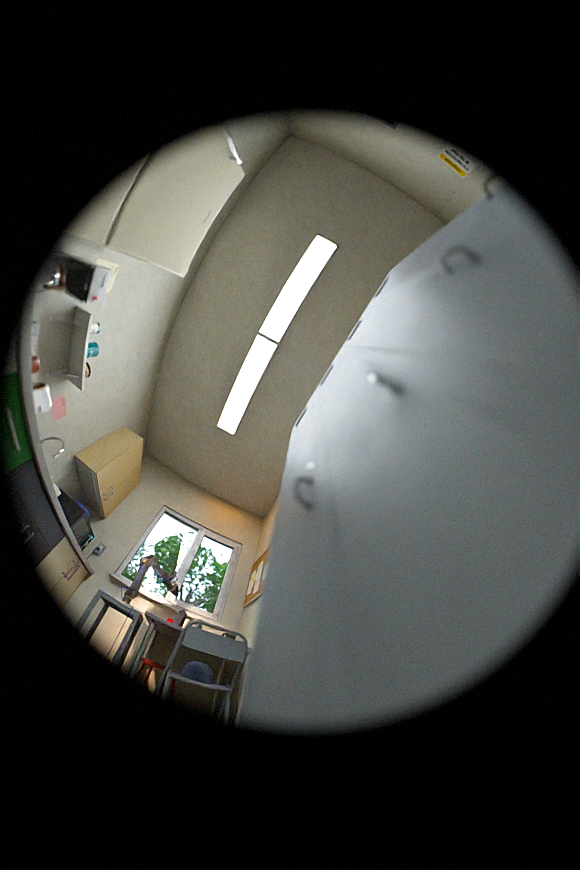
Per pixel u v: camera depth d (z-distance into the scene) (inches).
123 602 26.33
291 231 60.42
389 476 9.65
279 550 17.68
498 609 2.48
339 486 14.06
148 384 77.74
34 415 15.27
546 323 3.97
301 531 15.70
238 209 55.16
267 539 85.92
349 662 4.64
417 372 11.65
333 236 61.24
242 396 84.01
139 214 14.44
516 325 5.35
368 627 5.28
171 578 49.21
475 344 7.52
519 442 4.21
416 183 42.62
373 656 4.21
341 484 13.94
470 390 7.00
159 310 59.88
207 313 72.91
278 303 69.73
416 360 12.37
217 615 56.05
